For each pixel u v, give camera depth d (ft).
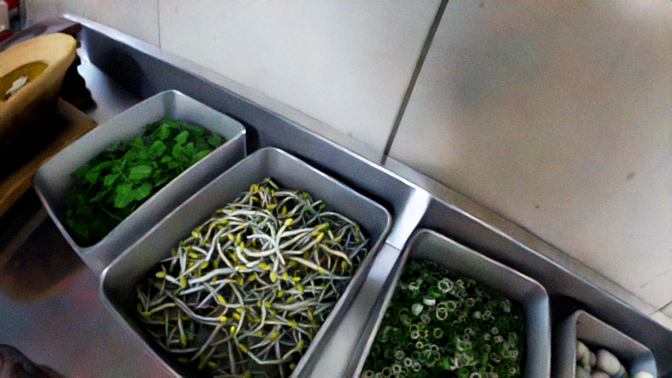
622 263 0.635
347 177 0.691
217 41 0.669
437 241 0.632
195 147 0.634
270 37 0.614
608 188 0.544
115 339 0.374
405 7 0.482
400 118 0.646
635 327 0.637
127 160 0.531
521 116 0.536
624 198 0.539
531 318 0.617
